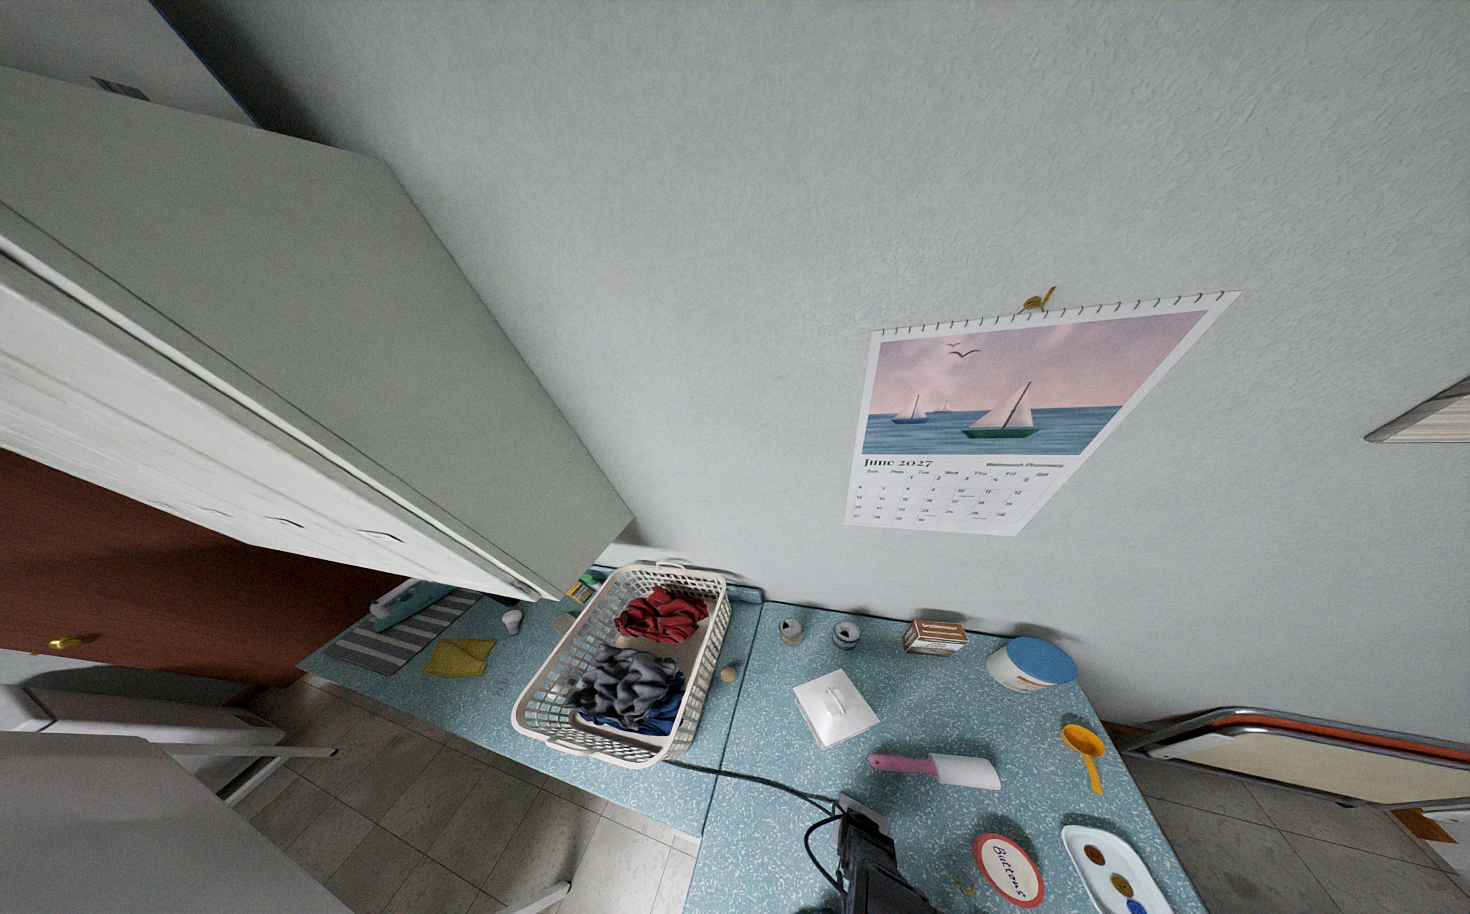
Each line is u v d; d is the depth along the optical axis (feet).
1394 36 0.566
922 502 1.715
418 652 3.383
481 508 1.479
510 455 1.590
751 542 2.523
